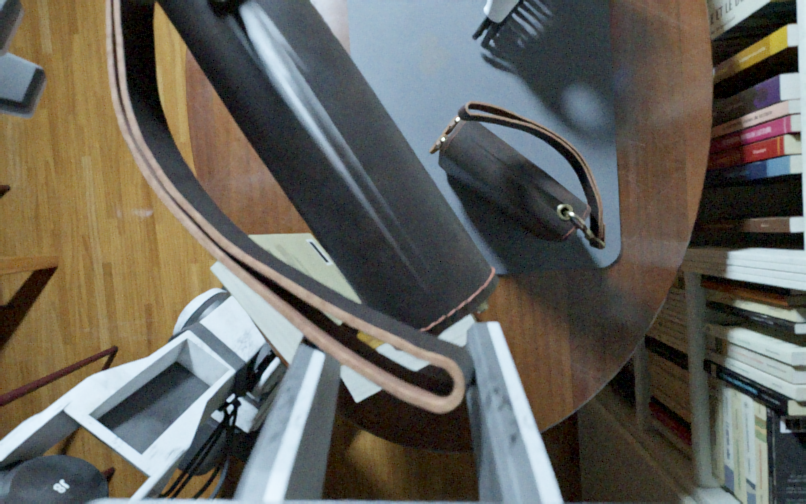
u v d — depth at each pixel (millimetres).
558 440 1290
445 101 524
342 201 140
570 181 517
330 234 145
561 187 417
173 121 1342
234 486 1382
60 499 442
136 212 1366
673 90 506
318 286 118
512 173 414
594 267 519
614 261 520
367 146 140
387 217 140
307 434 88
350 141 139
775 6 526
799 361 505
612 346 525
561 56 511
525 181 413
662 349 797
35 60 1370
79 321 1400
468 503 1321
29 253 1403
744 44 641
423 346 100
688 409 748
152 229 1364
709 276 648
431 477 1327
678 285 737
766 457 565
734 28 582
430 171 530
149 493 485
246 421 1013
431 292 142
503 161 414
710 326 651
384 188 140
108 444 501
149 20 154
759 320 560
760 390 556
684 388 738
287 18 137
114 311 1388
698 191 509
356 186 139
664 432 813
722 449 653
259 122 140
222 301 705
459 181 517
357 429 1339
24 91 159
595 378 529
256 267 115
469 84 521
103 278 1386
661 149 510
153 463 495
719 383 648
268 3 135
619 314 523
